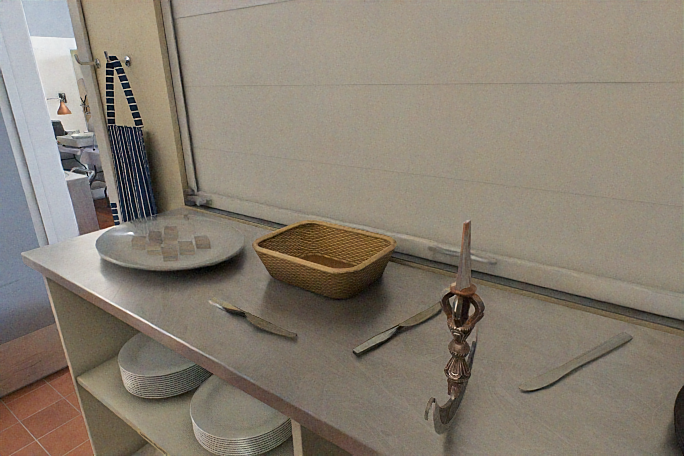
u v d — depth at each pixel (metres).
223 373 0.607
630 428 0.477
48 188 2.293
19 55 2.090
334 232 0.931
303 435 0.595
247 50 1.056
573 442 0.462
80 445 1.965
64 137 5.864
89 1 1.342
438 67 0.790
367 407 0.517
